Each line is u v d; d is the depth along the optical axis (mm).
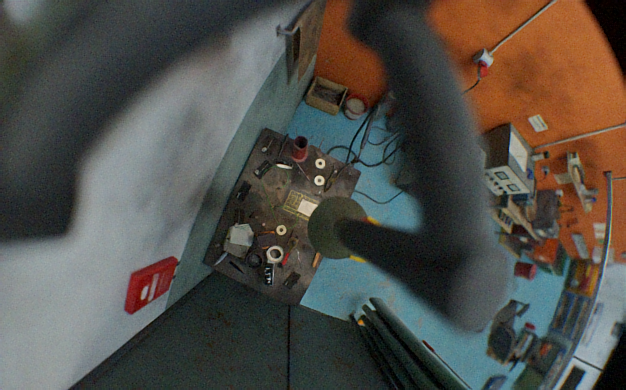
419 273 210
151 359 596
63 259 261
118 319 514
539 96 638
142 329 710
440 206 175
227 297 1467
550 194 1133
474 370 2086
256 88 915
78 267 310
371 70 1600
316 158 1312
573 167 659
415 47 163
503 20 450
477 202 152
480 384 2071
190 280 1218
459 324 141
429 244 190
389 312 1468
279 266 1293
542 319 2092
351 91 2074
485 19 538
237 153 1120
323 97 2106
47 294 213
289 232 1302
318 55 1720
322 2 780
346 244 584
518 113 918
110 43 58
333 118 2177
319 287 2136
